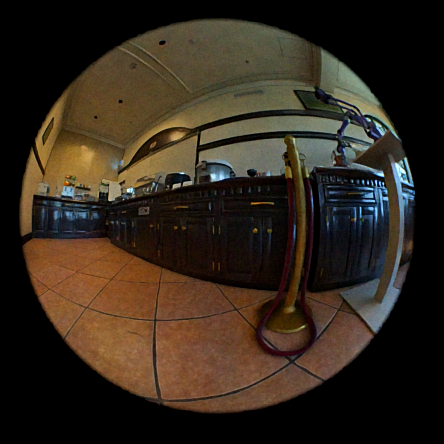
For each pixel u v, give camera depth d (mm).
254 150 1421
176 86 1427
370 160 271
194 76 1231
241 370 165
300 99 1051
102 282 578
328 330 212
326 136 965
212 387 91
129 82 910
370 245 364
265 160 1362
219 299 680
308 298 530
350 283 440
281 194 710
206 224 919
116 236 1663
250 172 1212
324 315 323
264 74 1073
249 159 1447
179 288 793
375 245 333
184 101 1909
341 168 480
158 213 1153
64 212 1236
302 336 258
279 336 307
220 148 1625
